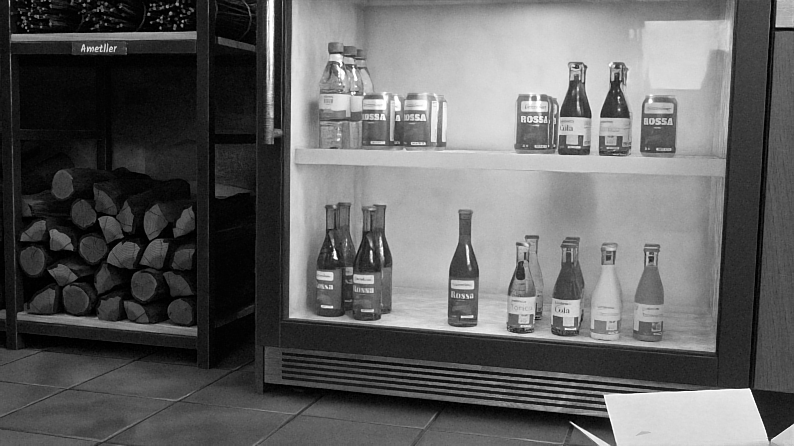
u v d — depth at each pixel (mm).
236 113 2414
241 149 2405
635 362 1576
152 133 2479
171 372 1994
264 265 1755
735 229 1510
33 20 2072
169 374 1977
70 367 2017
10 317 2154
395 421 1687
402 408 1767
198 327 2016
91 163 2535
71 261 2133
